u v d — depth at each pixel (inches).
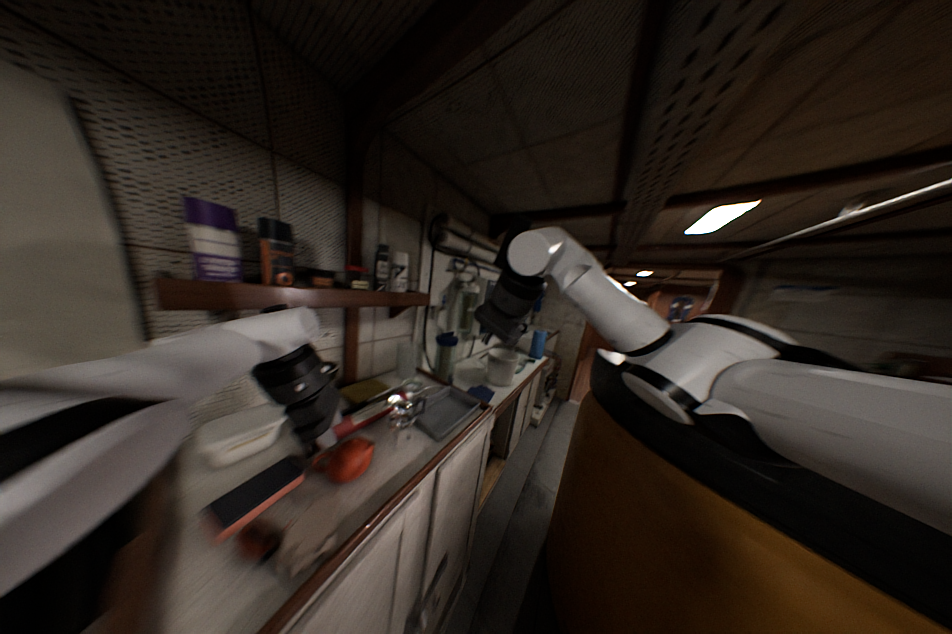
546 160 31.33
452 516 25.54
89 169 15.70
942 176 31.82
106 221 16.27
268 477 16.57
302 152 23.35
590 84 20.26
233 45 19.26
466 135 28.50
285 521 15.02
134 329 17.83
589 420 33.52
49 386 5.55
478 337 66.85
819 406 6.43
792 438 6.79
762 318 69.81
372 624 16.71
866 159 28.45
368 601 15.63
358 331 32.17
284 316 12.21
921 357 56.26
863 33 17.63
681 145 22.31
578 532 32.41
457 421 25.25
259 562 12.79
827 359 7.56
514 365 47.27
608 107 22.23
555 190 39.70
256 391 24.75
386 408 25.58
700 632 21.12
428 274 42.08
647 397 10.53
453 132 28.31
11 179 14.56
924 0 16.63
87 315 16.55
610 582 27.32
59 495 3.91
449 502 23.85
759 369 7.91
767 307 69.17
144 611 11.35
